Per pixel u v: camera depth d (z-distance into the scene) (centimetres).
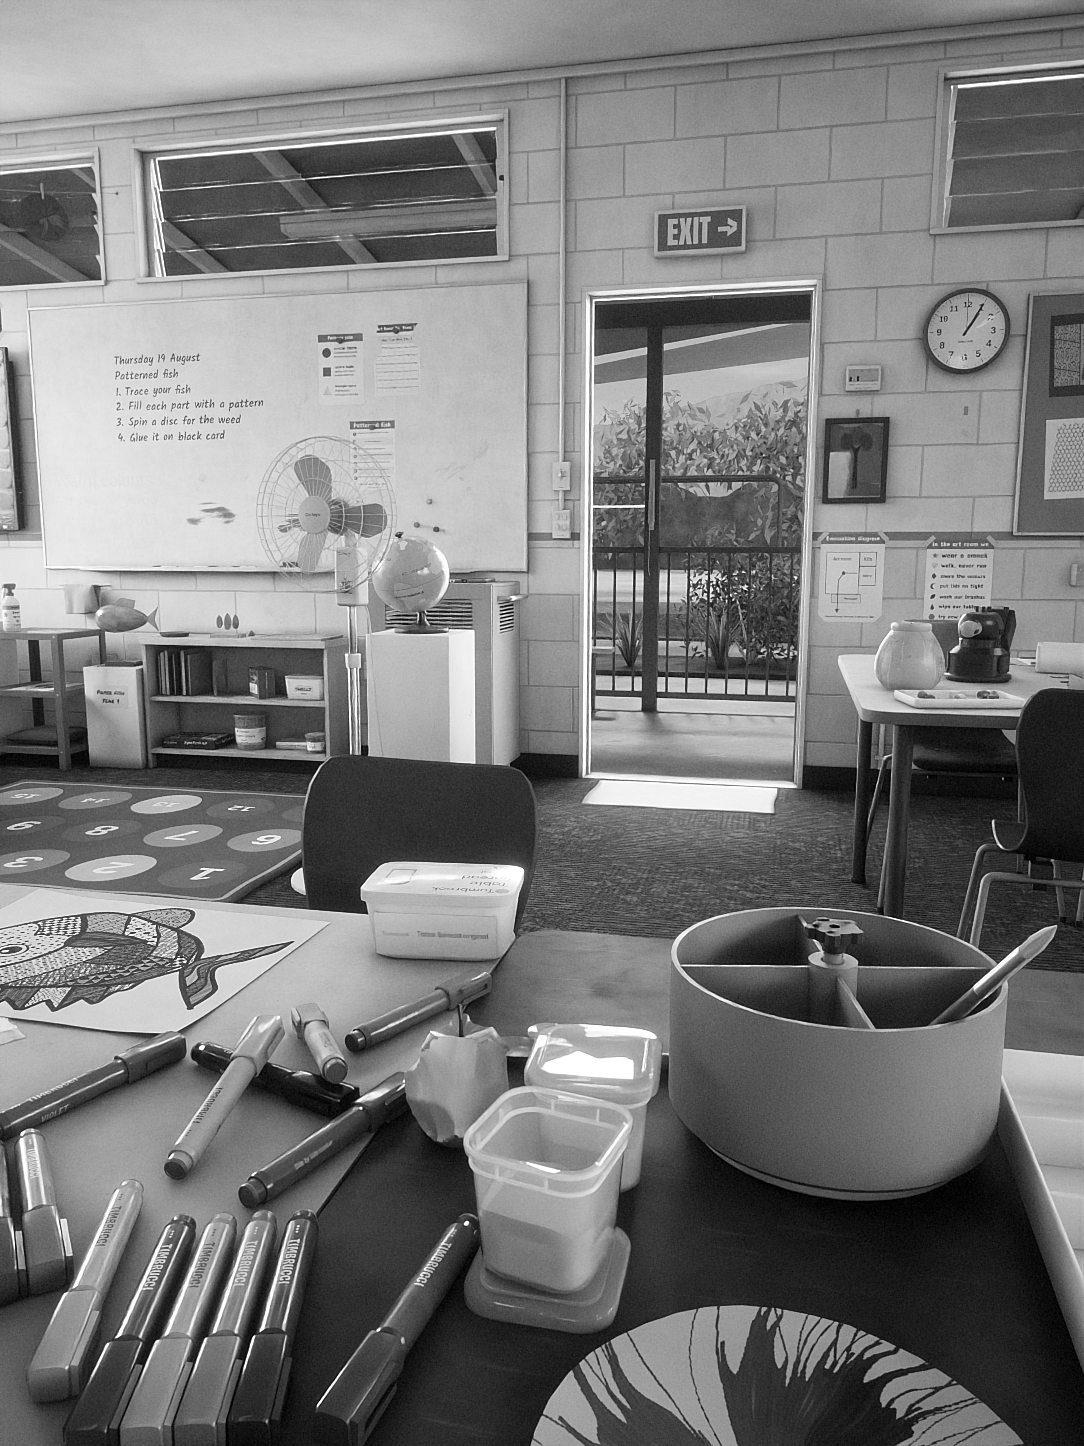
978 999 52.8
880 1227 54.0
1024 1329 46.9
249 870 327.0
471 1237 51.2
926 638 231.8
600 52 412.0
